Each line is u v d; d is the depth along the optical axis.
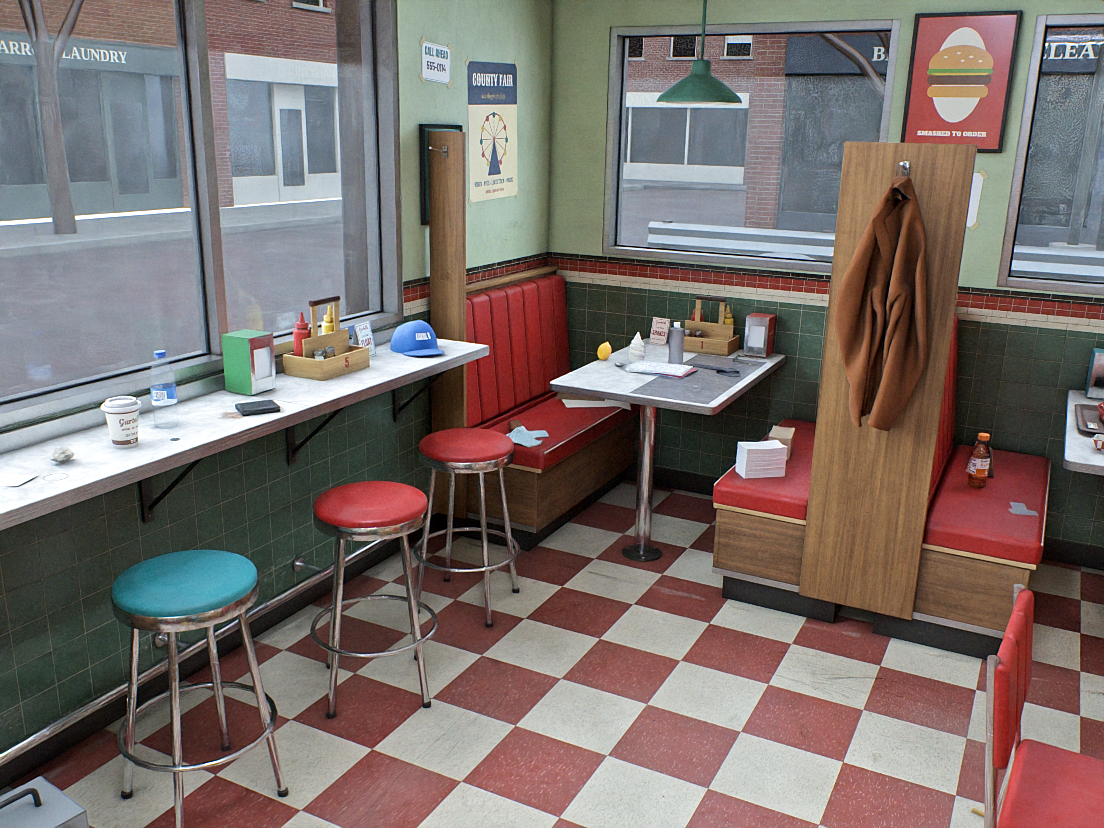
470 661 3.334
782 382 4.597
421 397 4.165
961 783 2.761
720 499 3.728
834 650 3.459
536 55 4.599
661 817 2.596
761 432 4.704
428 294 4.097
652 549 4.230
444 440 3.519
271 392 3.107
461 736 2.922
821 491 3.509
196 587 2.367
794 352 4.536
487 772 2.762
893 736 2.970
